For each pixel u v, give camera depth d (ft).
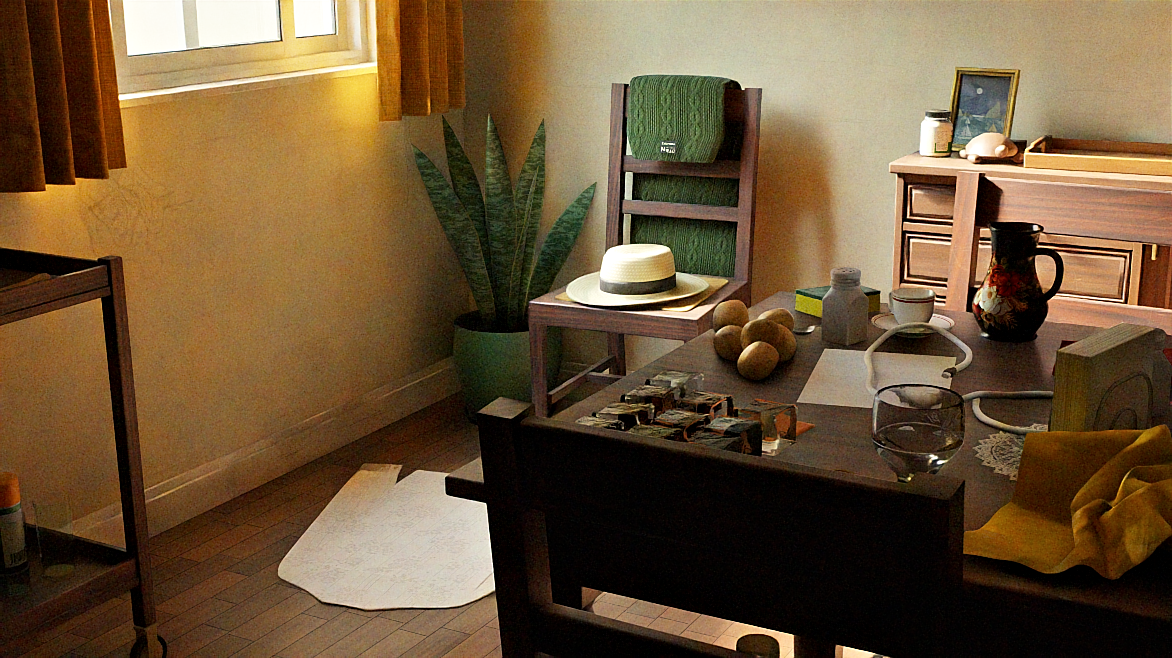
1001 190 7.544
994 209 7.574
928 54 11.548
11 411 9.648
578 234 12.886
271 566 10.309
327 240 12.277
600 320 11.260
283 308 11.891
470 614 9.545
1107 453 4.439
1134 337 4.908
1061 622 4.181
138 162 10.358
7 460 9.666
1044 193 7.427
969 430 5.316
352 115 12.373
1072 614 3.975
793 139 12.258
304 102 11.823
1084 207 7.328
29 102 8.892
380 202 12.850
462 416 13.468
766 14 12.121
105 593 8.376
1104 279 10.086
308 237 12.060
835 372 6.029
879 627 4.467
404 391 13.411
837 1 11.805
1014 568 4.166
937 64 11.532
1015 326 6.384
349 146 12.387
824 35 11.922
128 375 8.318
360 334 12.820
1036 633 4.226
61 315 9.917
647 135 12.045
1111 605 3.932
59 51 9.050
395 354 13.307
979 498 4.681
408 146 13.112
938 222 10.577
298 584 9.976
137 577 8.581
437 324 13.836
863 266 12.216
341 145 12.293
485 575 10.071
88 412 10.224
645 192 12.485
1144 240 7.189
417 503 11.380
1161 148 10.634
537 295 13.130
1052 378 5.917
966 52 11.401
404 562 10.292
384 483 11.820
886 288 12.163
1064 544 4.272
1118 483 4.300
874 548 3.452
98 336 10.223
